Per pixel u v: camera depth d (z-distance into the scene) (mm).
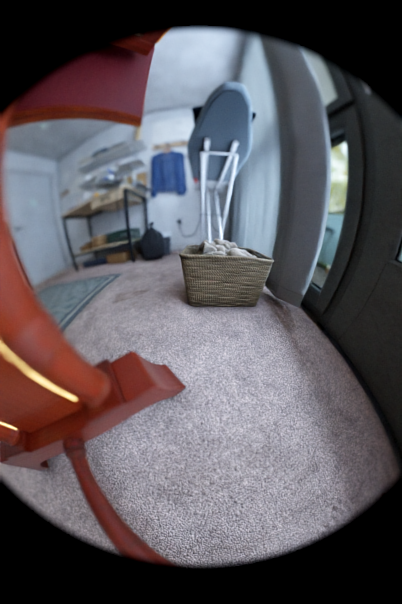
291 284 411
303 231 296
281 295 464
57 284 786
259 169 425
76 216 966
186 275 415
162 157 846
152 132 615
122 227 1418
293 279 397
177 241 1584
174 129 620
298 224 299
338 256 251
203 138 271
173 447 108
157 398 150
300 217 281
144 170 971
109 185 624
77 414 63
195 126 197
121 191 752
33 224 592
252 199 625
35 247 751
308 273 341
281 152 213
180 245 1606
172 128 607
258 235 661
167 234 1286
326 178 142
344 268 232
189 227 1474
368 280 143
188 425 148
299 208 268
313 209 232
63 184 749
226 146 320
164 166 924
